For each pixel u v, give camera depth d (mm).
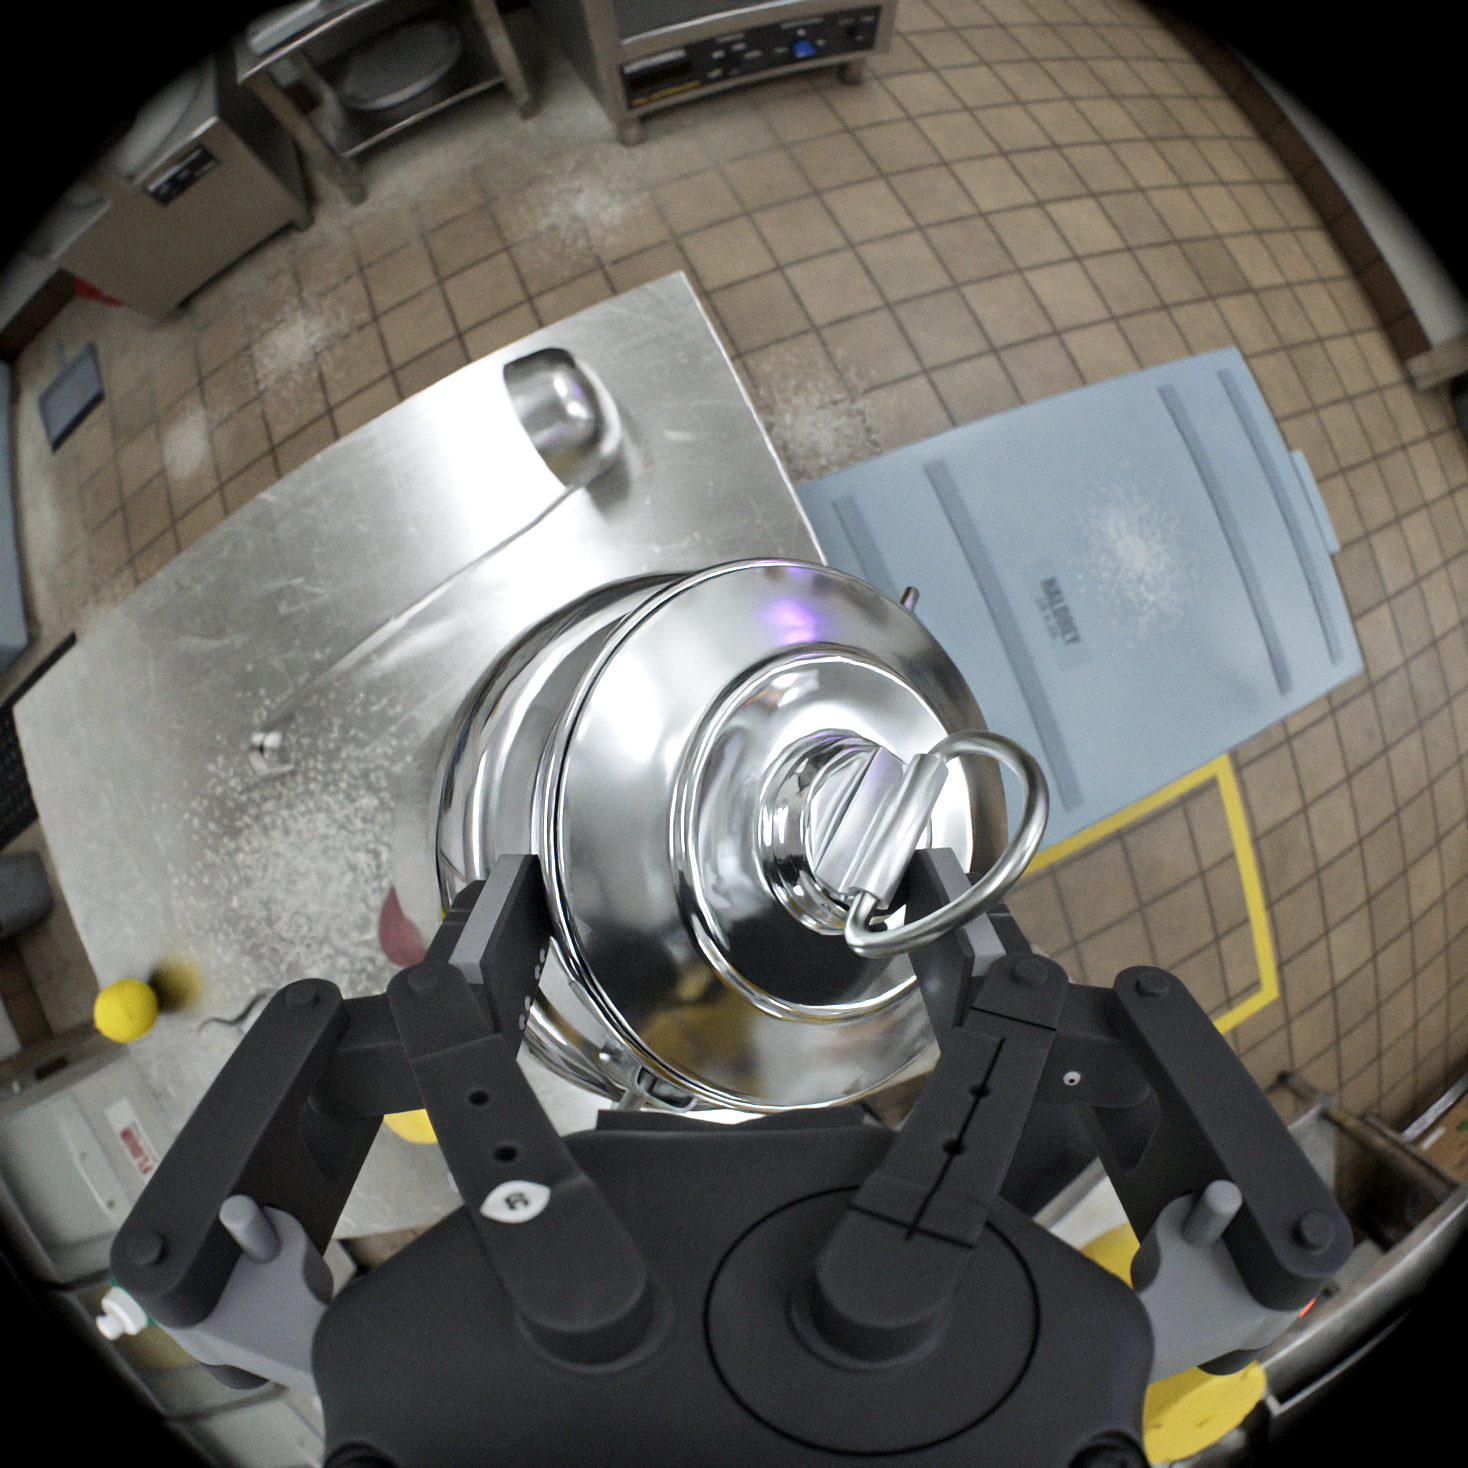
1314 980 1355
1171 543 765
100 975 547
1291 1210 57
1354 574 1289
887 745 160
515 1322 56
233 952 536
